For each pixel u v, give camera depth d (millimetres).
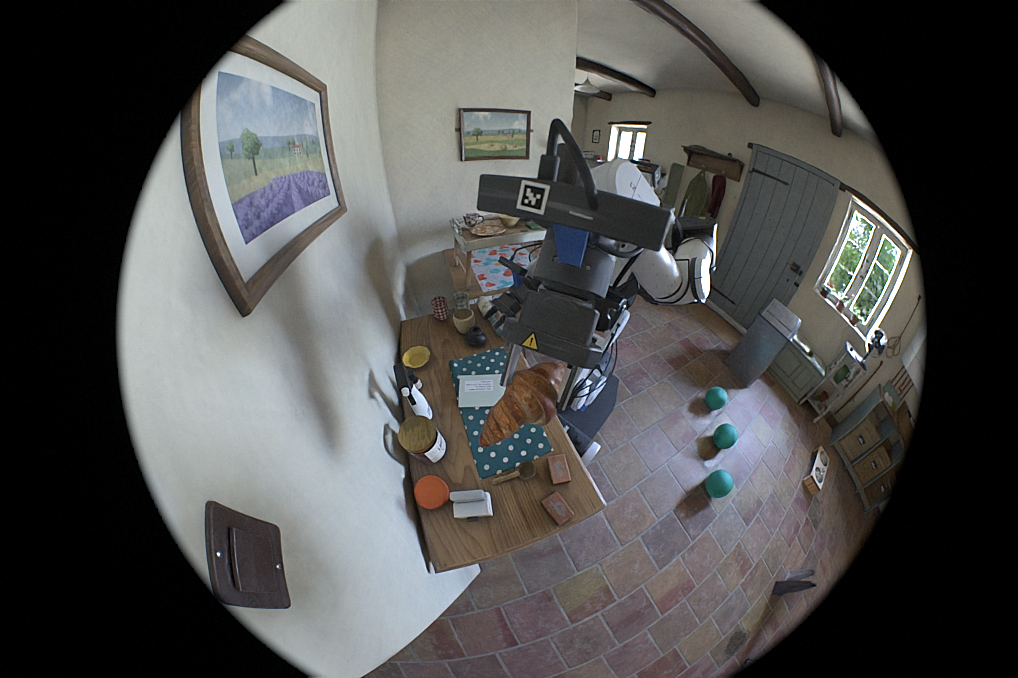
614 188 186
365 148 640
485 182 133
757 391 1448
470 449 539
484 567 725
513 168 1322
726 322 2201
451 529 388
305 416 208
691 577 585
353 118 463
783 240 1346
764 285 1704
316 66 159
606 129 3065
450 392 666
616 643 390
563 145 197
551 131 111
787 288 1440
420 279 1593
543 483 480
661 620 437
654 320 2167
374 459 358
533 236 1044
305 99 176
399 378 457
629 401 1480
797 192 999
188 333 59
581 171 110
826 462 671
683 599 498
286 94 120
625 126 2778
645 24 606
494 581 698
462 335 852
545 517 419
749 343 1438
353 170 518
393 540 274
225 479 60
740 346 1530
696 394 1492
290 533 98
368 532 224
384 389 554
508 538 382
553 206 127
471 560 339
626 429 1323
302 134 207
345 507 207
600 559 769
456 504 388
